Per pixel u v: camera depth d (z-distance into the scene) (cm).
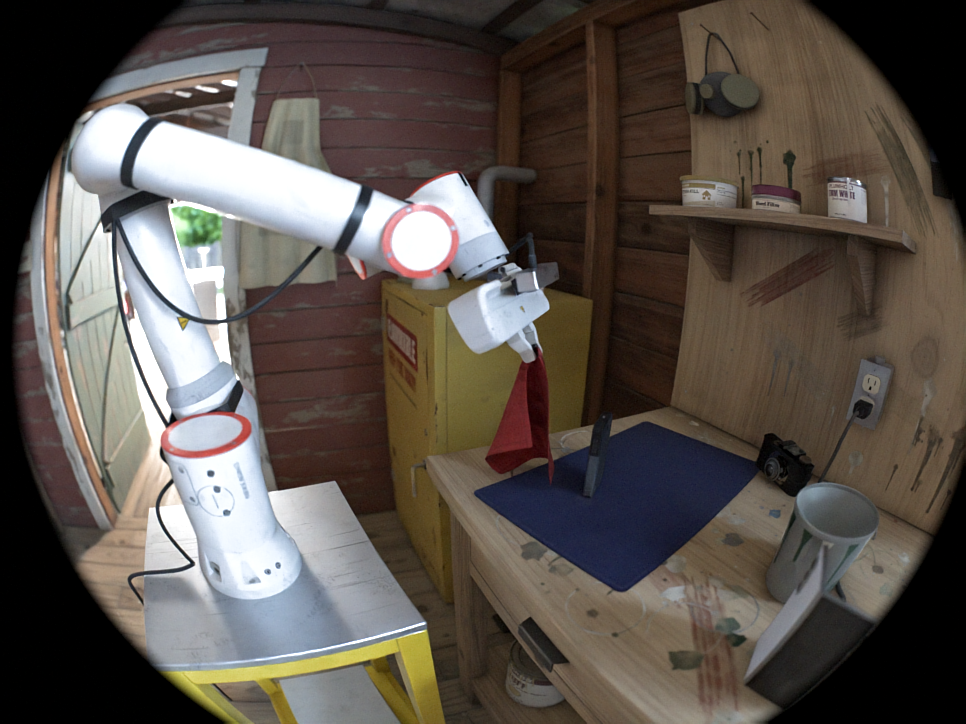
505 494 62.1
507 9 119.7
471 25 138.4
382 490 185.9
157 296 38.8
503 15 124.7
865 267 45.0
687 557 46.4
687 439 79.2
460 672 91.4
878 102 37.4
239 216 35.5
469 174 163.8
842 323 55.8
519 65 146.3
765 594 36.8
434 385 108.2
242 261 132.4
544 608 39.7
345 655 35.9
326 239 39.7
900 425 44.8
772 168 63.5
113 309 171.8
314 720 54.1
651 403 116.4
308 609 39.6
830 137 49.8
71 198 105.6
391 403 160.0
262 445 154.8
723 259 75.4
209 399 46.7
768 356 71.4
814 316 61.2
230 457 37.4
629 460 72.1
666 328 109.3
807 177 57.0
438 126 152.7
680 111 91.2
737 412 79.0
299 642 34.0
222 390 48.4
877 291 48.5
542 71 141.9
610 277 124.8
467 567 70.2
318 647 34.0
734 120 68.1
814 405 62.0
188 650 27.0
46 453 104.3
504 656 90.6
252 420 51.7
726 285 79.2
